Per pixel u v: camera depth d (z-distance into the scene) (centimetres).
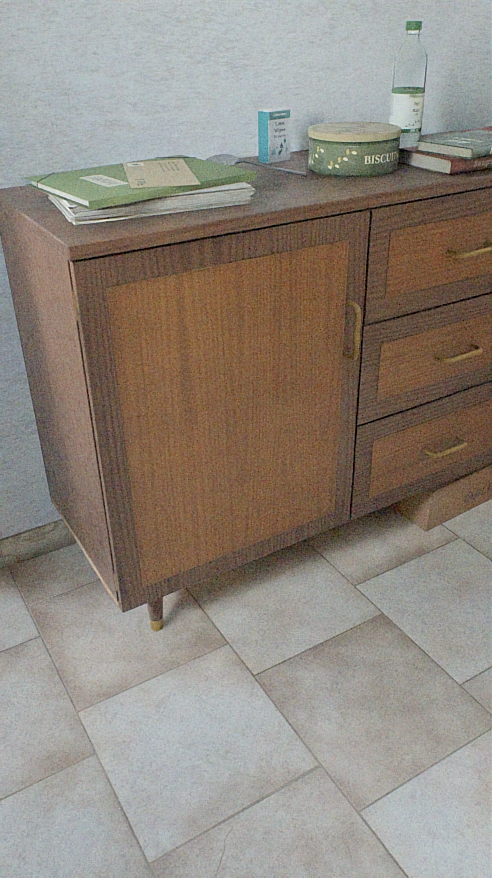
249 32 148.3
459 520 185.7
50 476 162.7
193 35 142.8
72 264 103.7
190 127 150.6
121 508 127.1
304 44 155.5
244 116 155.6
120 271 107.7
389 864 111.9
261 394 132.0
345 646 150.0
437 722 133.7
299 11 151.8
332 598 162.2
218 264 115.8
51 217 115.4
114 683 143.0
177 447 127.4
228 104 152.6
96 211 111.5
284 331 128.4
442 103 181.1
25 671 146.0
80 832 117.2
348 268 129.8
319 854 113.4
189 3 139.8
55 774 126.2
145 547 133.7
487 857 112.5
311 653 148.6
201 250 113.1
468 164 137.8
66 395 128.0
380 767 126.1
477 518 186.2
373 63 166.1
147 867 112.2
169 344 117.4
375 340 141.1
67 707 138.3
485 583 165.4
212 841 115.6
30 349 143.6
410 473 165.0
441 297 145.4
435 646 149.5
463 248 142.3
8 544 170.8
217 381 125.6
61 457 146.5
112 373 114.5
